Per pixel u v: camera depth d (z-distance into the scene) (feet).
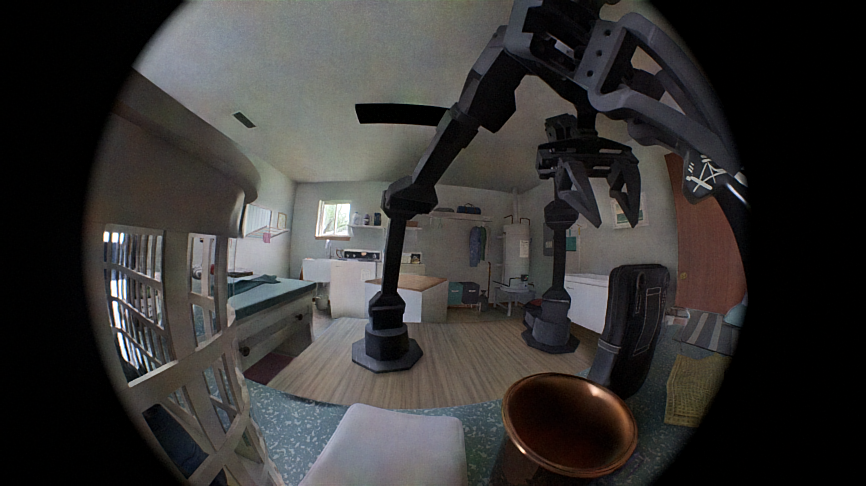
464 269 11.014
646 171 3.025
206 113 2.811
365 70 3.150
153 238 0.195
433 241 10.936
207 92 2.150
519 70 0.404
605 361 0.349
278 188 8.492
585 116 0.451
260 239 7.237
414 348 1.575
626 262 4.072
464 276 10.999
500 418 0.446
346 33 2.089
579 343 1.350
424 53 2.720
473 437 0.382
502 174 8.750
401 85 3.711
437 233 10.971
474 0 1.402
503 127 5.052
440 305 5.987
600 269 5.263
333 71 3.036
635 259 3.701
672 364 0.287
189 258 0.217
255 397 0.401
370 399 0.896
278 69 2.532
